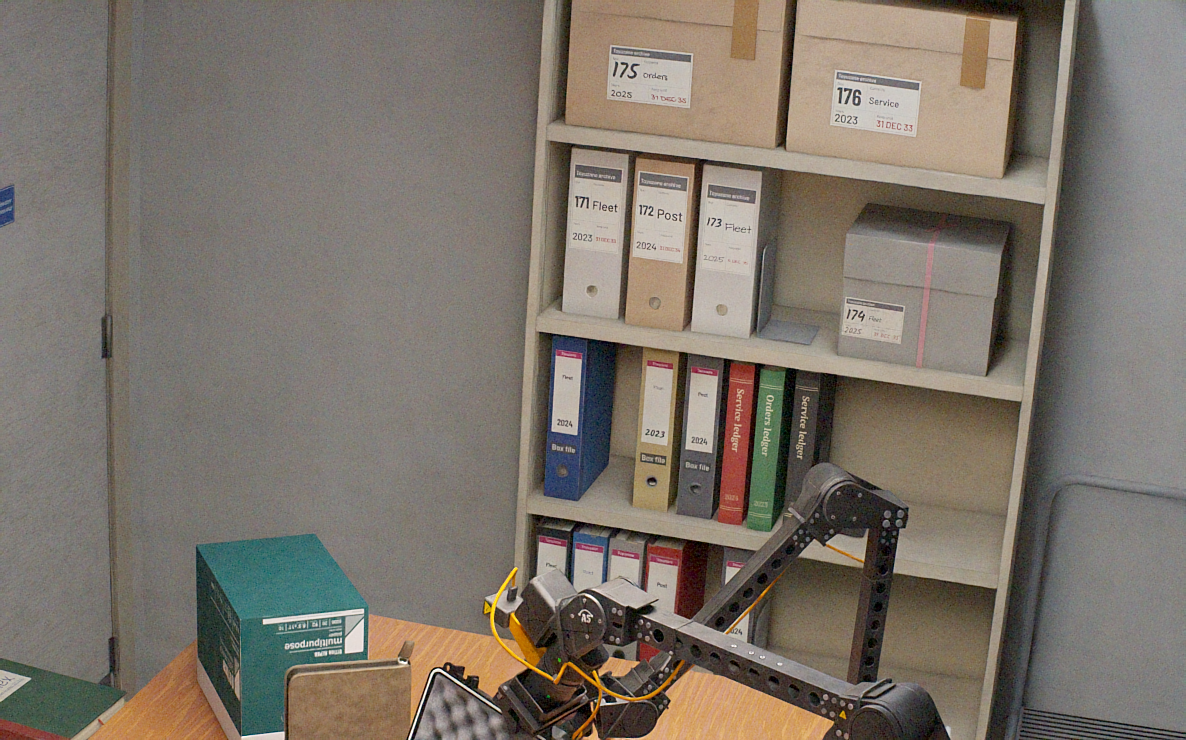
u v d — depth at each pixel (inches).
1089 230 159.14
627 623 88.97
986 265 148.86
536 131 169.84
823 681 83.56
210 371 184.64
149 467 189.30
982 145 146.60
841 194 163.37
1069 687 169.83
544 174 155.68
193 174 179.79
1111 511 164.75
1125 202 157.71
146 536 191.50
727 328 156.93
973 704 166.37
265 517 187.13
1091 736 162.19
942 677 171.19
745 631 162.22
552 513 163.08
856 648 109.56
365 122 173.86
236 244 180.43
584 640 89.91
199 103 177.76
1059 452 164.69
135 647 192.99
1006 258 158.42
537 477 165.66
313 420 182.97
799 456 158.30
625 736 104.72
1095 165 157.62
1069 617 168.19
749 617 161.81
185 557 190.85
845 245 151.41
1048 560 167.40
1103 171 157.56
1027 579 168.35
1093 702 169.58
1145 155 156.25
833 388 164.37
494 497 179.98
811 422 157.35
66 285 170.49
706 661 86.82
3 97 155.48
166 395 186.66
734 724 129.51
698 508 161.52
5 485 164.35
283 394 183.13
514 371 176.21
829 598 173.00
